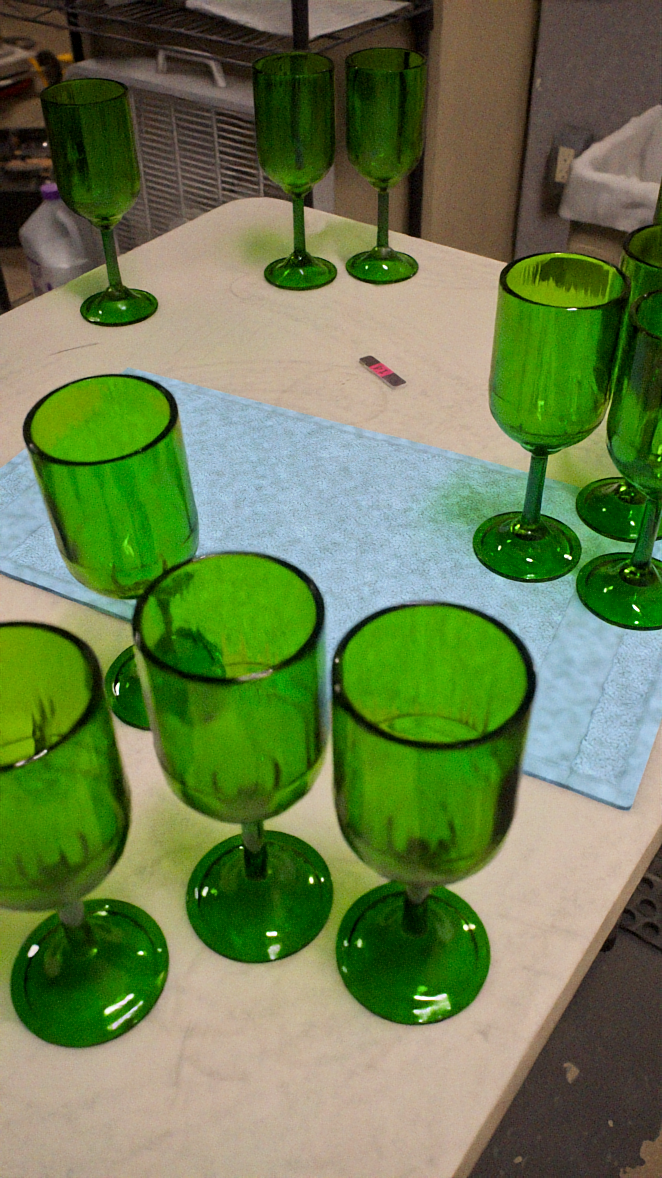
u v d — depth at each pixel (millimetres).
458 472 796
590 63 1941
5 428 858
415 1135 445
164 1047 474
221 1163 437
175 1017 485
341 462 809
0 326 990
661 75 1878
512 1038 475
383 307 1009
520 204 2189
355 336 967
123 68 1830
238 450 823
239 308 1011
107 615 689
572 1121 1148
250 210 1190
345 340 961
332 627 672
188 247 1117
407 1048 472
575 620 673
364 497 775
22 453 824
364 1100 456
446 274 1061
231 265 1083
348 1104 455
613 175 1614
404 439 830
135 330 981
